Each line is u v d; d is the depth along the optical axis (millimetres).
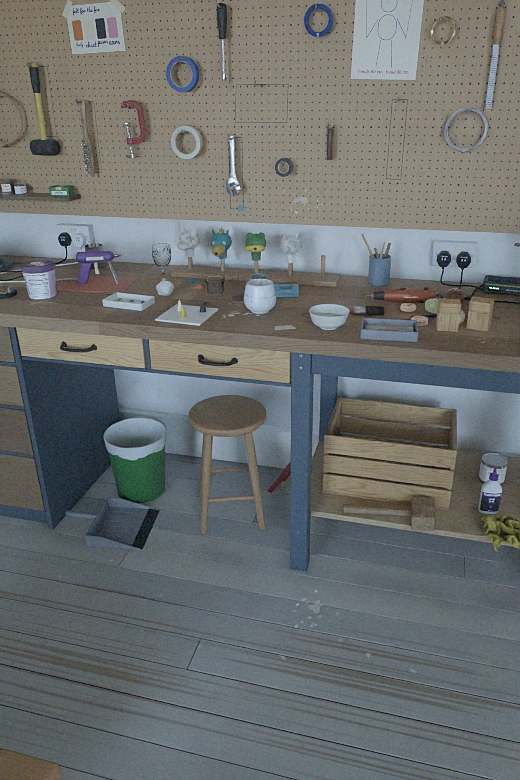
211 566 2302
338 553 2355
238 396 2494
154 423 2709
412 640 1988
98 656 1951
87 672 1899
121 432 2707
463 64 2024
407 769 1620
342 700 1801
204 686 1849
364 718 1750
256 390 2758
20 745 1694
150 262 2630
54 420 2428
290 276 2342
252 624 2056
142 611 2113
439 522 2155
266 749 1674
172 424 2928
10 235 2748
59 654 1960
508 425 2526
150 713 1774
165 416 2926
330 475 2277
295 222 2378
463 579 2224
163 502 2653
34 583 2238
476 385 1821
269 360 1942
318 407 2714
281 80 2183
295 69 2157
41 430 2351
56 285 2346
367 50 2076
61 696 1827
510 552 2346
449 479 2159
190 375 2045
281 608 2116
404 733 1709
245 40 2159
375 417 2459
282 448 2824
